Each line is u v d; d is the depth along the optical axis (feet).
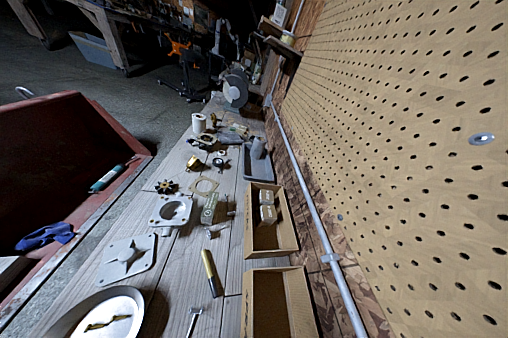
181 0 27.348
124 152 4.429
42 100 2.564
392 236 0.663
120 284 1.011
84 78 6.580
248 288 1.078
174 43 7.372
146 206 1.448
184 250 1.298
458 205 0.496
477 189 0.465
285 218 1.709
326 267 1.092
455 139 0.531
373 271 0.712
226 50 32.363
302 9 2.872
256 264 1.437
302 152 1.637
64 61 6.981
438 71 0.613
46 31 8.633
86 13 6.167
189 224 1.476
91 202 3.170
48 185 3.043
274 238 1.709
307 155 1.520
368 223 0.779
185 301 1.069
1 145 2.420
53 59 6.754
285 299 1.303
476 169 0.517
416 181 0.616
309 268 1.273
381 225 0.716
